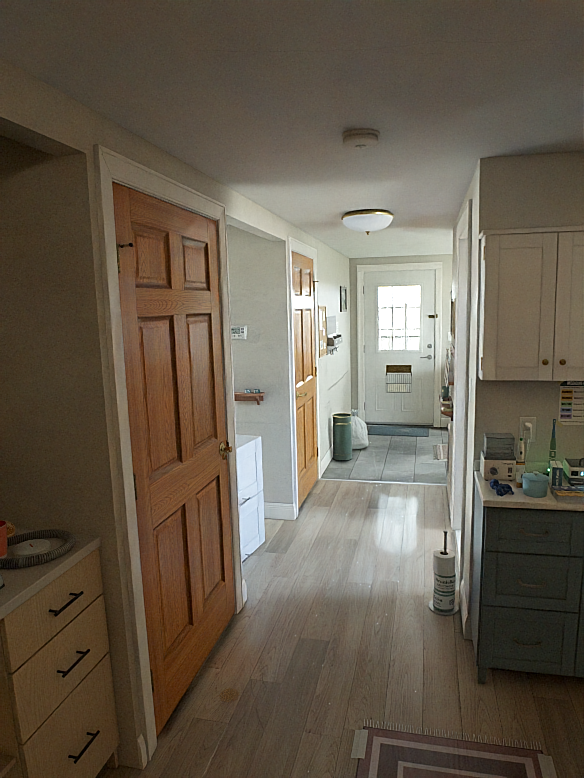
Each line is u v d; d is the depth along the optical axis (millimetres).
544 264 2144
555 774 1815
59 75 1350
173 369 2173
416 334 11250
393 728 2058
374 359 7214
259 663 2480
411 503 4438
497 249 2177
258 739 2029
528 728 2030
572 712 2099
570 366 2188
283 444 4101
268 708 2191
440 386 7043
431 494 4632
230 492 2787
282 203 3189
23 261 1678
